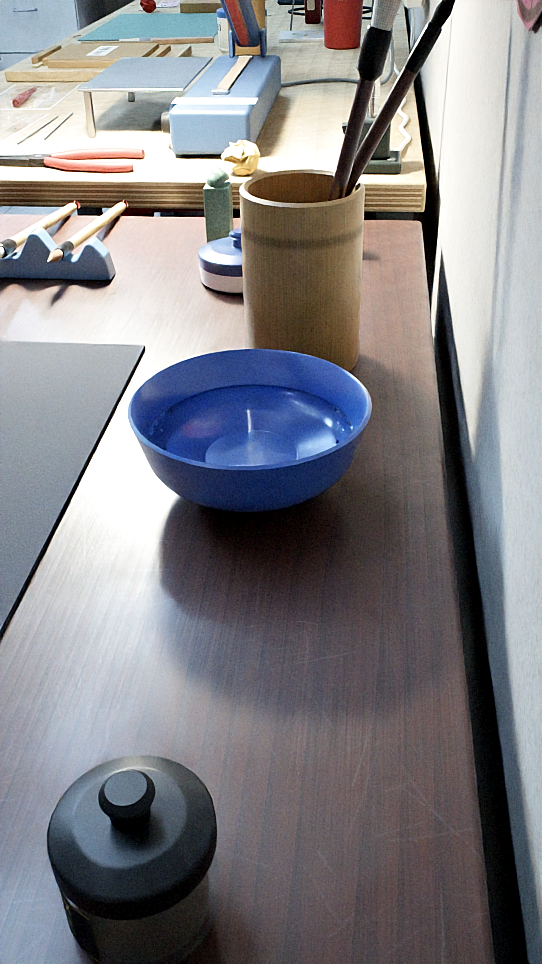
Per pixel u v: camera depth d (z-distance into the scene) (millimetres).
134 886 246
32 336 647
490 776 425
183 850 254
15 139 1050
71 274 732
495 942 392
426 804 318
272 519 459
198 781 275
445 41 917
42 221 804
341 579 419
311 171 570
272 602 407
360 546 439
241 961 273
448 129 832
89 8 4215
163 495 478
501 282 459
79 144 1025
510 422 412
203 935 280
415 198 884
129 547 442
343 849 304
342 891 291
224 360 506
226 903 289
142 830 258
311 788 324
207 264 698
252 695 361
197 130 943
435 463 499
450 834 308
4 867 301
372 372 591
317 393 500
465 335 614
